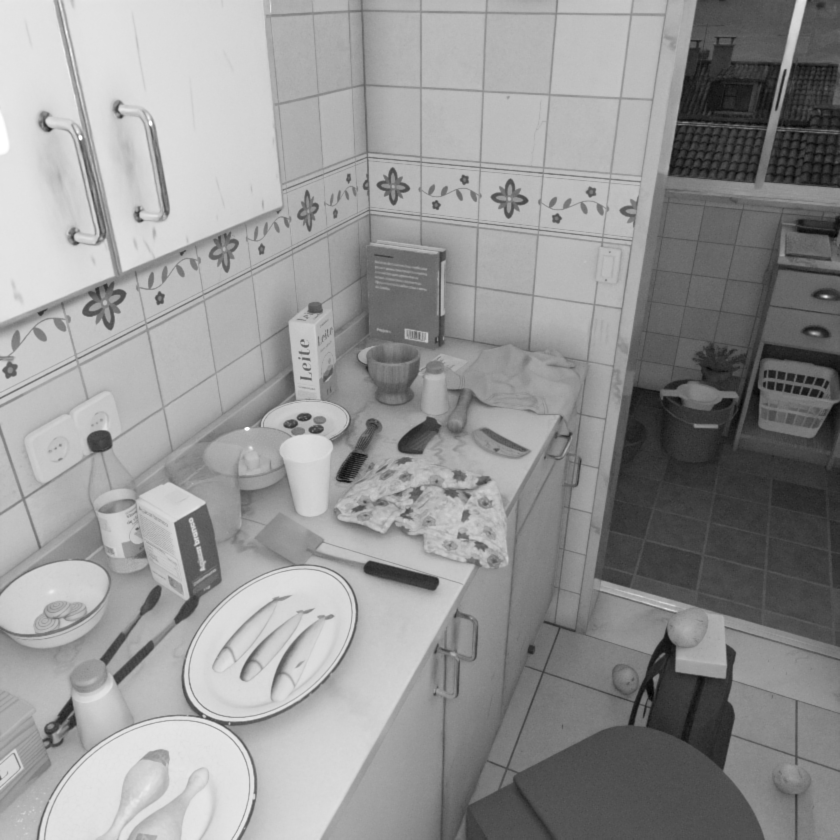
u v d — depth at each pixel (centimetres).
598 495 199.8
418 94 169.5
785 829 174.2
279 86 144.2
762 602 238.0
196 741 88.1
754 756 190.5
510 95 161.5
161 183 70.2
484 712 162.1
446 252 185.1
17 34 58.4
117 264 72.3
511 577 158.9
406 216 184.9
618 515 276.8
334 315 183.0
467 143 170.2
